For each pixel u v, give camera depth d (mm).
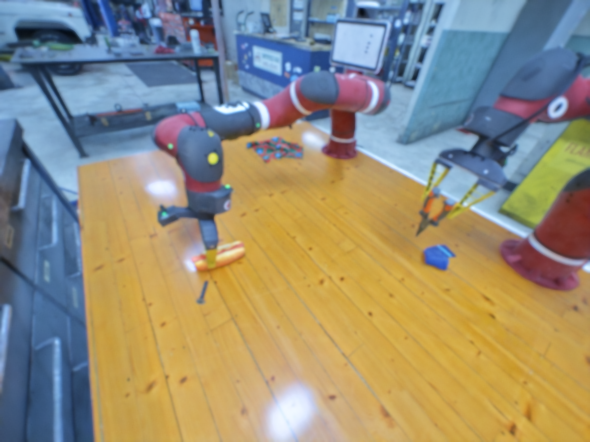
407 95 5301
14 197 717
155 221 818
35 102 3639
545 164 1772
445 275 714
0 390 349
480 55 3036
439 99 3047
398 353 540
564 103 467
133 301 598
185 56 2465
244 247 752
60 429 428
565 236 642
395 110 4387
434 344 560
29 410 439
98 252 706
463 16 2388
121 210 851
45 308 622
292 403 460
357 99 785
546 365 539
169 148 503
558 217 642
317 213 900
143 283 637
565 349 568
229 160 1170
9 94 3849
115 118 2801
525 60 3130
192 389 468
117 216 826
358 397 474
